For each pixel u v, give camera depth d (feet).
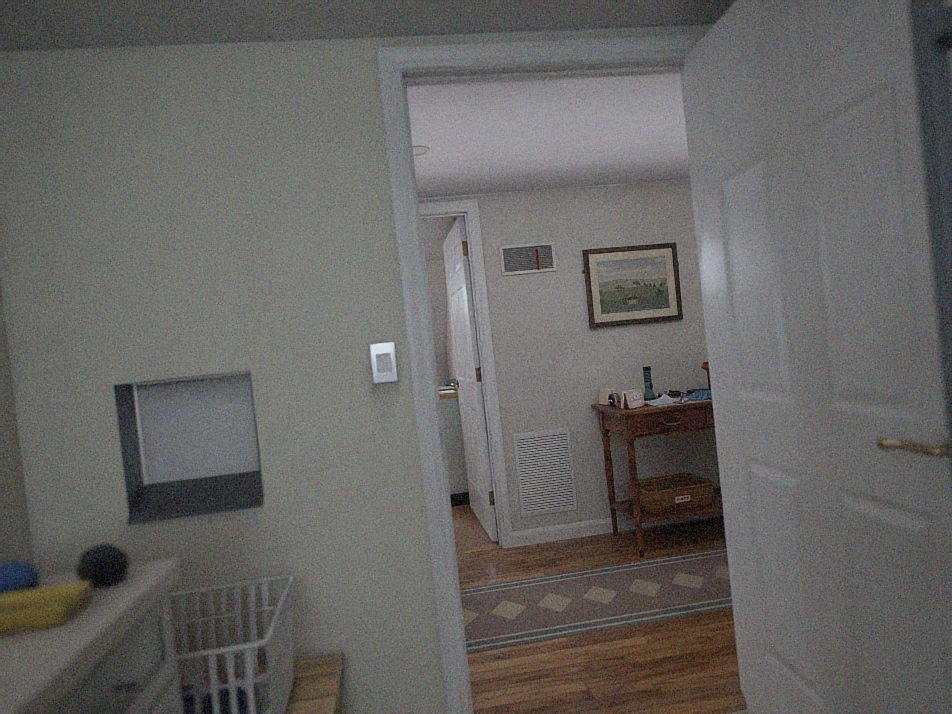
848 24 3.803
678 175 11.886
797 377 4.691
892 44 3.482
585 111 7.986
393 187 5.573
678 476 11.821
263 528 5.489
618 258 12.000
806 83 4.236
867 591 4.173
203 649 5.426
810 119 4.234
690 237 12.243
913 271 3.505
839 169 4.011
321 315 5.547
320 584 5.556
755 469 5.464
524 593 9.506
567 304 11.919
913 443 3.406
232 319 5.446
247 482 5.653
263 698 4.860
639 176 11.647
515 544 11.761
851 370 4.100
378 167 5.608
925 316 3.455
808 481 4.693
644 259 12.070
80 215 5.279
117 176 5.316
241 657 5.078
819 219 4.277
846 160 3.940
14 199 5.210
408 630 5.662
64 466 5.271
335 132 5.556
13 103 5.206
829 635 4.637
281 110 5.494
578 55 5.812
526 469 11.814
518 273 11.763
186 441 5.757
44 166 5.240
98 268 5.299
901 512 3.814
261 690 4.984
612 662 7.261
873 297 3.834
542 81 6.924
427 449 5.630
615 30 5.895
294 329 5.517
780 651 5.356
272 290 5.490
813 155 4.268
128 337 5.334
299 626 5.534
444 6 5.210
